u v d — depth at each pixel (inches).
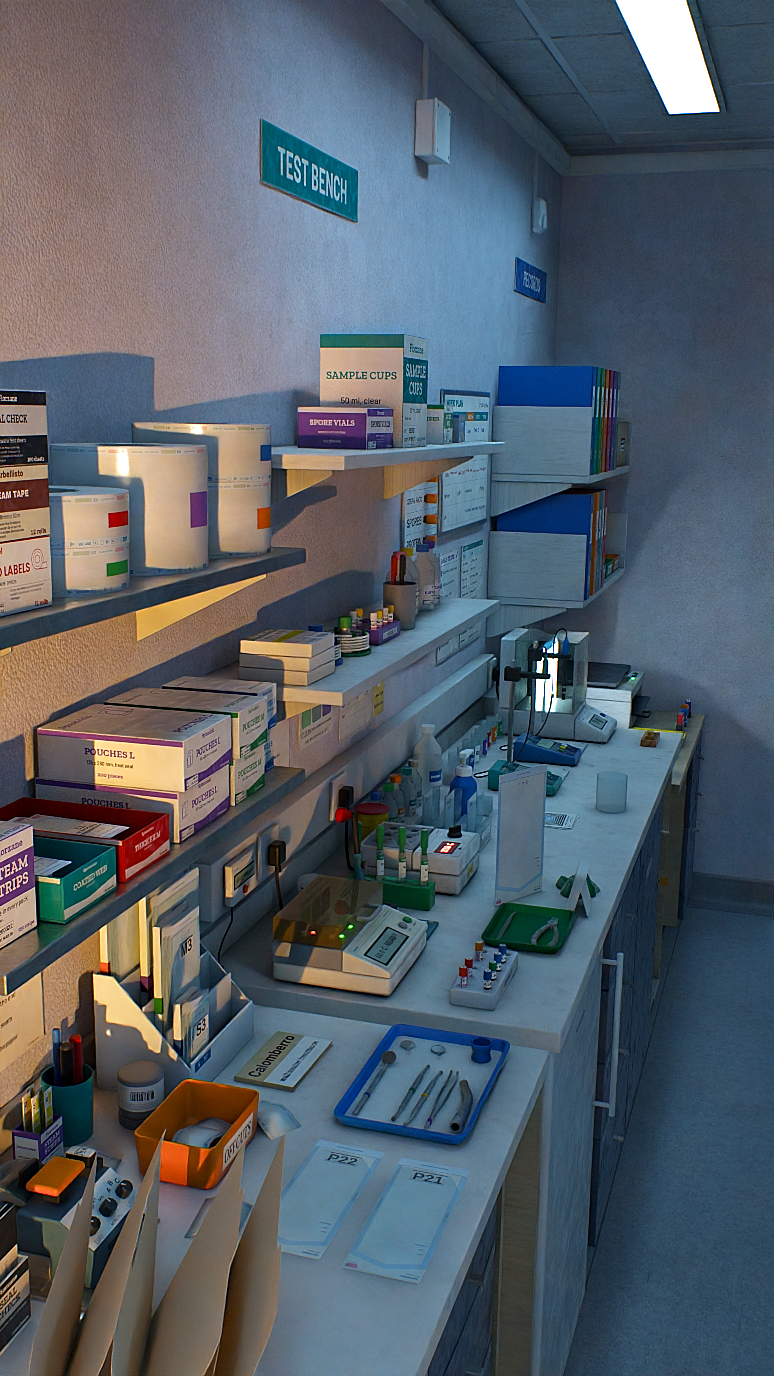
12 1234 52.57
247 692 74.23
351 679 84.01
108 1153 65.82
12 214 61.27
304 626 101.88
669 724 186.42
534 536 157.45
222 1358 47.36
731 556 188.86
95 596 54.72
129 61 70.28
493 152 147.04
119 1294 43.96
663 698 195.79
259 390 90.12
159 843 61.52
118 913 56.94
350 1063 75.27
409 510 124.89
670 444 188.36
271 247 90.19
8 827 52.27
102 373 70.11
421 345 96.61
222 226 82.64
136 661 76.23
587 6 120.51
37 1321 53.67
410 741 126.65
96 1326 47.21
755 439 184.78
